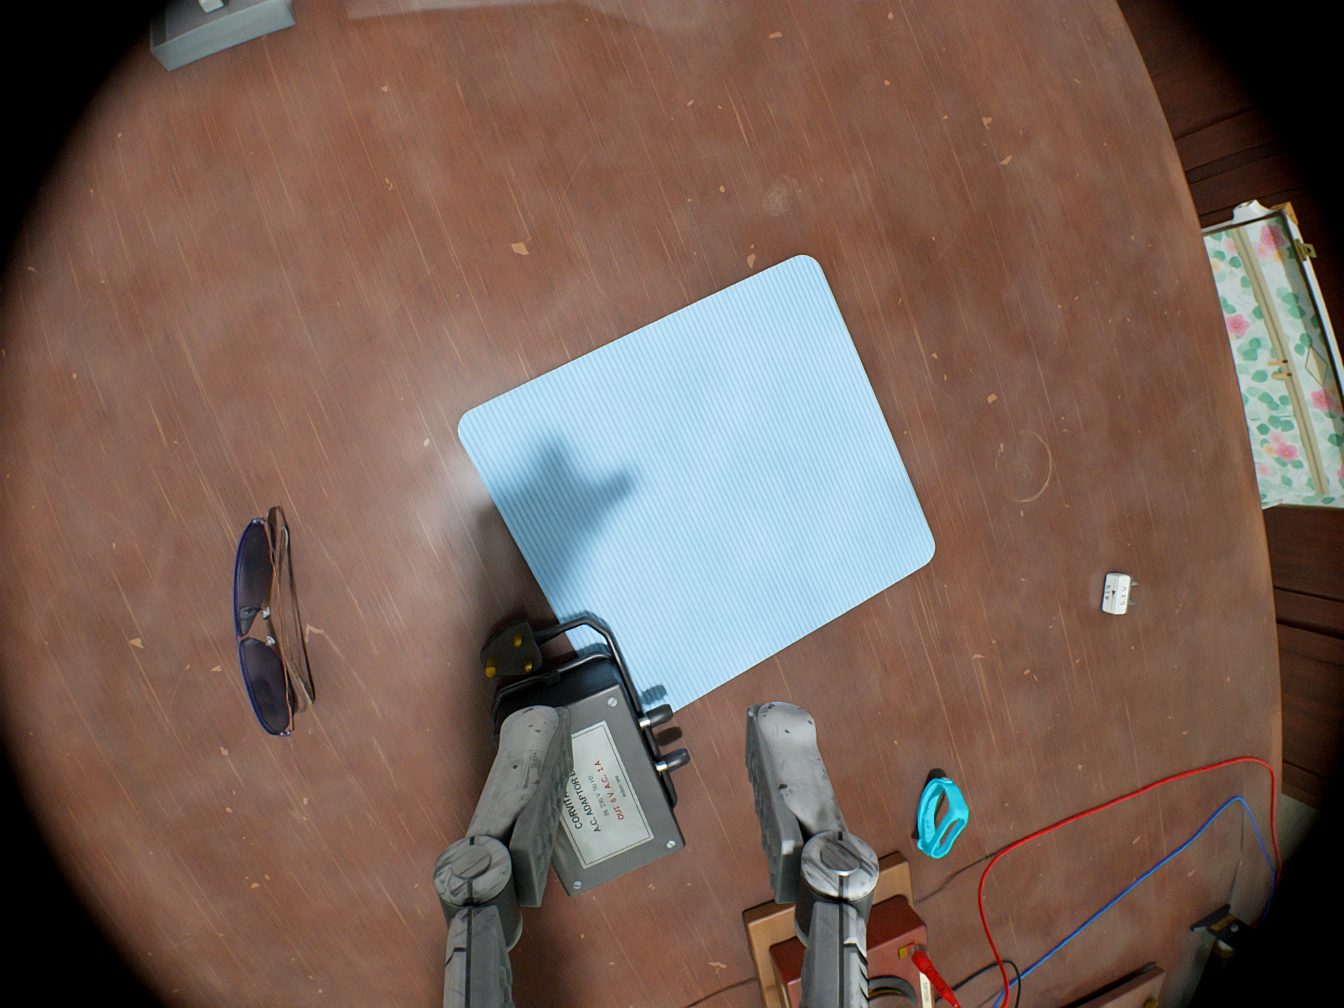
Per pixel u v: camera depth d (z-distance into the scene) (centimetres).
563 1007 49.1
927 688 53.5
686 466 47.0
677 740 49.0
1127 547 57.2
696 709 49.1
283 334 40.5
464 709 45.3
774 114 46.3
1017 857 57.8
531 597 45.7
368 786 44.3
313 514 42.0
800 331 48.0
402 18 40.1
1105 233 53.8
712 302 46.3
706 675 48.8
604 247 44.6
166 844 41.3
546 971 48.5
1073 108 52.1
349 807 44.1
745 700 50.0
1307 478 120.7
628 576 46.8
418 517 43.5
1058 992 61.7
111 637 39.5
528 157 42.9
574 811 40.5
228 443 40.3
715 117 45.4
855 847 9.3
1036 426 53.7
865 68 47.5
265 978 43.5
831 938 8.0
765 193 46.7
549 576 45.5
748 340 47.1
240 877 42.7
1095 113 52.7
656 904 49.9
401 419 42.7
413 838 45.3
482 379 43.6
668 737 48.9
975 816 56.1
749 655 49.4
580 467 45.3
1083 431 54.9
